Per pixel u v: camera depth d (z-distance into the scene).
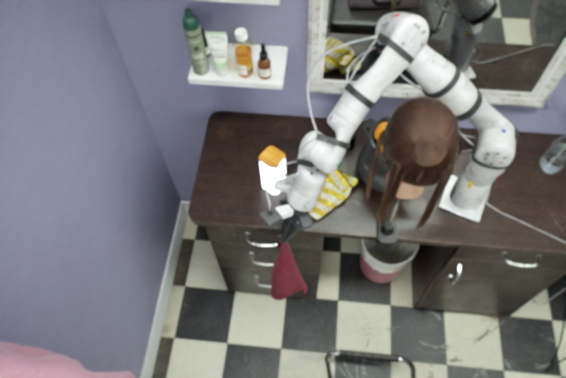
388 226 1.468
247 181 1.611
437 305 2.100
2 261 1.049
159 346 2.160
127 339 1.819
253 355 2.135
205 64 1.385
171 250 2.267
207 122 1.830
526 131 1.694
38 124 1.143
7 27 1.006
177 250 2.342
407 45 1.064
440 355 2.123
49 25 1.156
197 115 1.800
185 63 1.573
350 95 1.108
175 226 2.325
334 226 1.526
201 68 1.387
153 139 1.932
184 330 2.193
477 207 1.513
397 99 1.620
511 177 1.603
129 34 1.490
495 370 2.089
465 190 1.451
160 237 2.116
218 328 2.195
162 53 1.545
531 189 1.579
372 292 2.265
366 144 1.577
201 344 2.162
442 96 1.175
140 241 1.876
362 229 1.519
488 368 2.093
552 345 2.136
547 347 2.132
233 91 1.666
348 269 2.322
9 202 1.058
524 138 1.678
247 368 2.109
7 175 1.044
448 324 2.187
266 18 1.386
